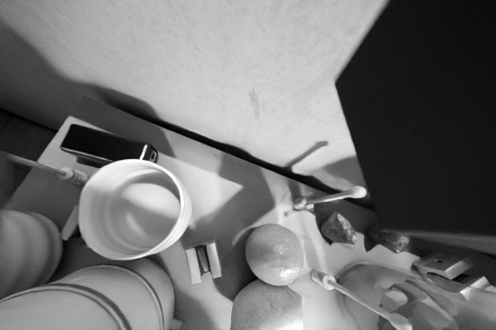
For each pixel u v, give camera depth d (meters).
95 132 0.211
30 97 0.469
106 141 0.209
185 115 0.236
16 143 0.955
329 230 0.228
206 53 0.134
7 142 0.952
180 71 0.162
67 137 0.207
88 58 0.200
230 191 0.247
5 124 0.971
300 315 0.167
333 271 0.235
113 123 0.256
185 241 0.229
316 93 0.130
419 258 0.247
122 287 0.138
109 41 0.163
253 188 0.251
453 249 0.253
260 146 0.237
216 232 0.235
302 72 0.119
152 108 0.254
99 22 0.147
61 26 0.170
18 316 0.085
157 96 0.218
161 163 0.249
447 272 0.213
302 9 0.090
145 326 0.131
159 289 0.176
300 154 0.218
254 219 0.242
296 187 0.256
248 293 0.181
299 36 0.101
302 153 0.214
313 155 0.209
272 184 0.254
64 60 0.225
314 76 0.119
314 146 0.192
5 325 0.079
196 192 0.244
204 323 0.212
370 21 0.085
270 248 0.165
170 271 0.221
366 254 0.243
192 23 0.117
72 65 0.229
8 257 0.150
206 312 0.214
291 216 0.246
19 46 0.239
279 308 0.162
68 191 0.232
